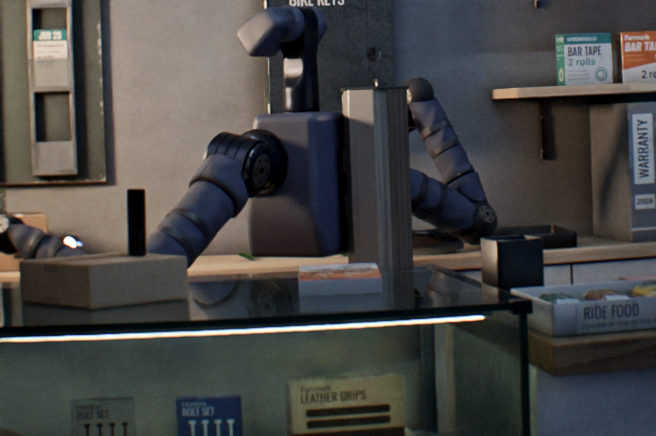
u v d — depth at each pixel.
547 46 4.254
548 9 4.260
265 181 3.206
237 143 3.173
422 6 4.204
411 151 4.177
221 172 3.125
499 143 4.217
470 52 4.218
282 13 3.381
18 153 3.992
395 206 3.289
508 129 4.223
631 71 4.136
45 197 4.015
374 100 3.273
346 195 3.316
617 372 2.102
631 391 2.104
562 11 4.266
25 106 4.002
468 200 3.683
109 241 4.035
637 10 4.301
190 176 4.079
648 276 2.594
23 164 3.993
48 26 4.023
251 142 3.173
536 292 2.261
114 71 4.063
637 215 3.956
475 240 3.688
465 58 4.215
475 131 4.208
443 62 4.205
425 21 4.203
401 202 3.315
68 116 4.019
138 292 2.117
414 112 3.789
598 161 4.170
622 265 3.894
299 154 3.246
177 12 4.098
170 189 4.069
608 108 4.094
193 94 4.093
